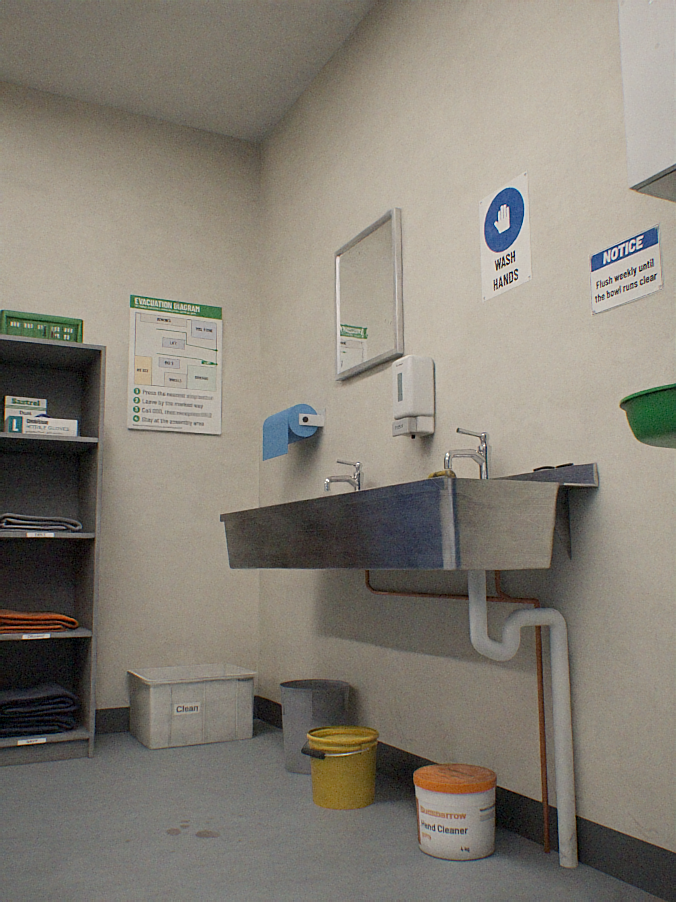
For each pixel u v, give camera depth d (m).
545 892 1.685
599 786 1.814
